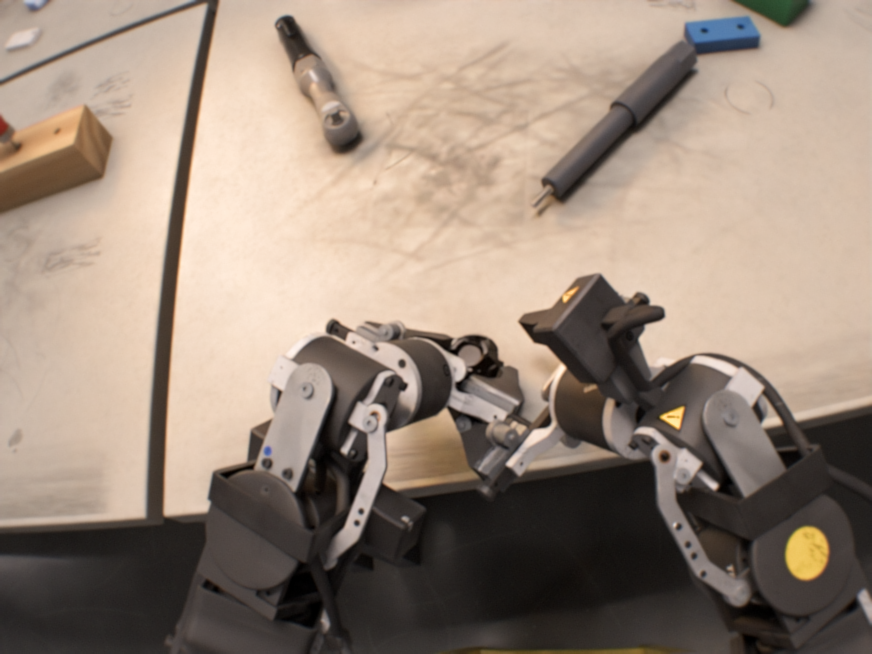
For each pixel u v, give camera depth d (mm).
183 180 764
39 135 735
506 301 592
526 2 758
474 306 596
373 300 618
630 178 623
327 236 660
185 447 591
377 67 753
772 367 521
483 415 444
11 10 1070
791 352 522
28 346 682
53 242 743
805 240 562
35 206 781
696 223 590
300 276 646
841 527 293
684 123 640
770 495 290
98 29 938
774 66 653
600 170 633
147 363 638
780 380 515
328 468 367
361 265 637
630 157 633
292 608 340
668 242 587
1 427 644
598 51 702
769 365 522
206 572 342
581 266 593
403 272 625
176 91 813
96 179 772
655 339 551
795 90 634
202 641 331
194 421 601
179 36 870
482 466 418
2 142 707
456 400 443
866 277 535
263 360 614
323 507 356
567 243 606
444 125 693
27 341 686
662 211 601
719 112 638
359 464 398
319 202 680
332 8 822
